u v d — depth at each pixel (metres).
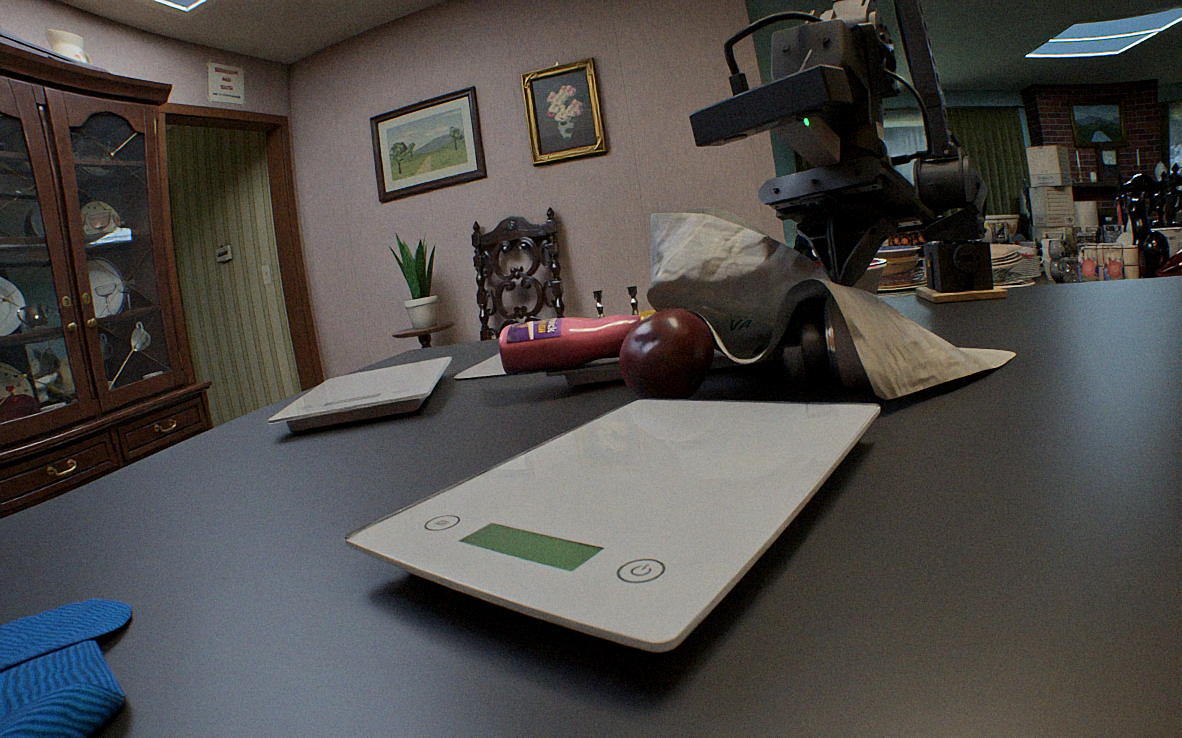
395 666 0.194
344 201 3.228
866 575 0.209
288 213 3.205
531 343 0.562
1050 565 0.180
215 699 0.169
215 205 3.453
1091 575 0.165
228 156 3.357
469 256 3.132
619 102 2.801
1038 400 0.348
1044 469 0.253
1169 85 5.294
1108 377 0.360
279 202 3.205
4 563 0.296
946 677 0.145
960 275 0.794
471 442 0.463
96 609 0.225
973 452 0.294
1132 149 5.263
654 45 2.703
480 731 0.159
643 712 0.161
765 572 0.226
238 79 2.721
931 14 3.536
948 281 0.800
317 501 0.372
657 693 0.168
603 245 2.969
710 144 0.454
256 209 3.379
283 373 3.570
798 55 0.420
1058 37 3.806
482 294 3.042
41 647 0.193
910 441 0.328
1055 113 5.437
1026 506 0.225
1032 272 1.839
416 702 0.173
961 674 0.144
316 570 0.273
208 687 0.176
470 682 0.183
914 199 0.429
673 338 0.447
